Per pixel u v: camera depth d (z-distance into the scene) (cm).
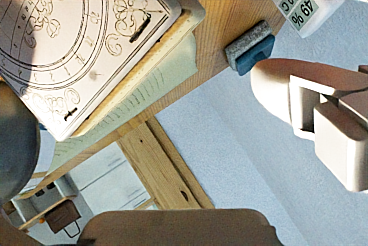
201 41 37.0
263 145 118.5
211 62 47.8
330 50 50.7
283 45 62.9
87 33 9.3
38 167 18.0
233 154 156.1
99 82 9.8
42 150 18.0
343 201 82.0
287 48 62.2
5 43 10.8
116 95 10.7
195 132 157.9
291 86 13.2
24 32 10.2
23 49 10.5
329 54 51.6
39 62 10.5
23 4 9.8
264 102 15.2
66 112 10.8
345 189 76.6
